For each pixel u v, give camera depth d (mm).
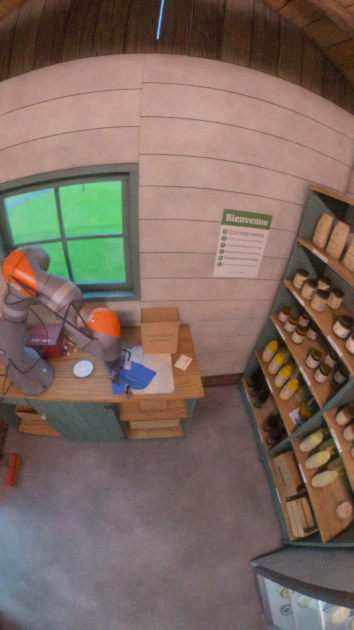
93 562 825
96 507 1190
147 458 1574
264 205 1041
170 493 1360
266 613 421
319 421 1050
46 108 556
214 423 1869
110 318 723
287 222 1116
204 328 1599
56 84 484
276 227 1134
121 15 275
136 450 1617
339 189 973
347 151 802
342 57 337
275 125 743
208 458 1609
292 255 1214
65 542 900
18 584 444
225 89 621
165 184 926
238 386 2147
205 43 440
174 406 1472
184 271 1266
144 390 1117
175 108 679
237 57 493
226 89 621
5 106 467
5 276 580
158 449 1645
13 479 1130
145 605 592
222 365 1947
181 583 773
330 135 750
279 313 1519
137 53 459
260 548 983
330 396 995
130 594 658
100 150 765
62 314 670
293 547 896
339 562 411
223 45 446
